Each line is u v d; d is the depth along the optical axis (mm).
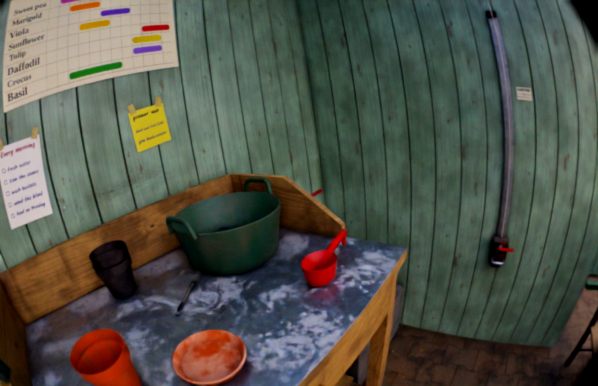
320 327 457
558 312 734
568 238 681
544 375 643
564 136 614
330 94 1265
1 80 338
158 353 413
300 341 430
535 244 814
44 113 480
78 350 297
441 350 1152
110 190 675
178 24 749
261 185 897
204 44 845
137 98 701
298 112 1268
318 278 558
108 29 567
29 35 366
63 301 535
